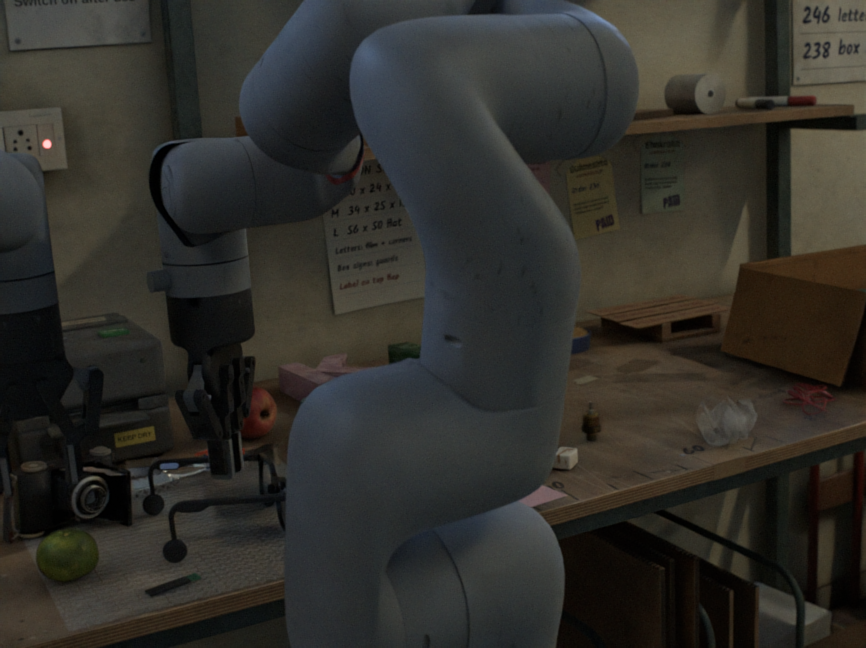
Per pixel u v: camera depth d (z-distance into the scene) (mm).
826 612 2174
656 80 2098
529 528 705
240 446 1068
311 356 1868
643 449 1387
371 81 590
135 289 1718
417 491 602
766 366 1712
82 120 1643
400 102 577
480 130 571
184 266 990
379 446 593
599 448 1401
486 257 590
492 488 632
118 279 1704
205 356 1003
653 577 1394
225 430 1033
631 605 1445
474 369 619
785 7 2139
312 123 752
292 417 1609
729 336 1763
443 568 666
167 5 1616
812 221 2335
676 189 2156
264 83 761
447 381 631
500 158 573
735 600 1574
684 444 1394
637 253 2140
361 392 609
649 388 1639
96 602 1062
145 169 1696
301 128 762
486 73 599
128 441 1438
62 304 1672
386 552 610
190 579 1085
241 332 1014
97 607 1051
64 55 1617
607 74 641
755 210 2258
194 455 1470
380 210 1881
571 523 1278
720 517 2347
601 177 2073
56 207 1646
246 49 1737
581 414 1540
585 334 1870
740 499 2365
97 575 1121
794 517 2450
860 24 2308
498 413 625
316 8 690
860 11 2302
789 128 2155
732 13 2155
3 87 1586
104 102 1653
